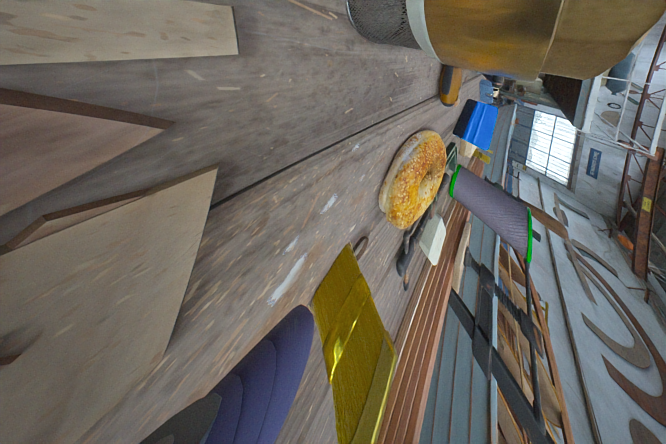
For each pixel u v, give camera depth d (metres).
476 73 0.398
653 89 6.759
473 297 1.247
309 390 0.121
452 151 0.294
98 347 0.056
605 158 7.539
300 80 0.077
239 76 0.062
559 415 2.557
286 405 0.056
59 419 0.056
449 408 1.067
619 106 7.230
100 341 0.056
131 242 0.054
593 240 6.675
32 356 0.051
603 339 4.721
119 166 0.051
